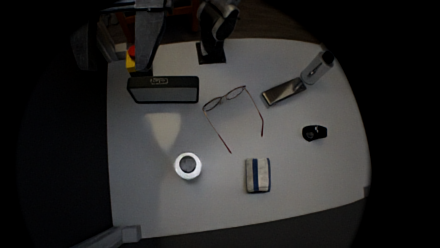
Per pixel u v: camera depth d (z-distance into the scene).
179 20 1.499
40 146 0.219
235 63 0.481
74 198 0.287
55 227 0.228
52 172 0.240
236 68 0.479
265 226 0.383
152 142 0.449
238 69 0.478
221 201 0.428
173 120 0.457
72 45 0.169
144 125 0.456
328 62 0.367
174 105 0.463
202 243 0.331
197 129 0.454
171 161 0.442
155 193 0.431
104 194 0.402
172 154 0.445
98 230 0.350
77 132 0.318
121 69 0.481
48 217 0.218
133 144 0.449
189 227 0.420
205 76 0.475
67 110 0.289
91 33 0.173
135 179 0.436
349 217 0.306
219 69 0.478
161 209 0.426
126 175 0.438
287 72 0.478
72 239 0.262
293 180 0.434
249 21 1.499
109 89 0.472
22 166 0.180
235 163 0.441
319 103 0.464
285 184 0.433
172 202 0.428
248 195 0.429
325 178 0.434
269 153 0.444
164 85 0.378
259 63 0.481
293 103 0.463
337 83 0.475
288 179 0.434
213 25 0.348
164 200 0.429
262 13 1.523
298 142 0.448
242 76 0.475
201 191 0.431
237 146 0.447
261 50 0.488
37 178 0.207
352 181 0.432
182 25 1.489
